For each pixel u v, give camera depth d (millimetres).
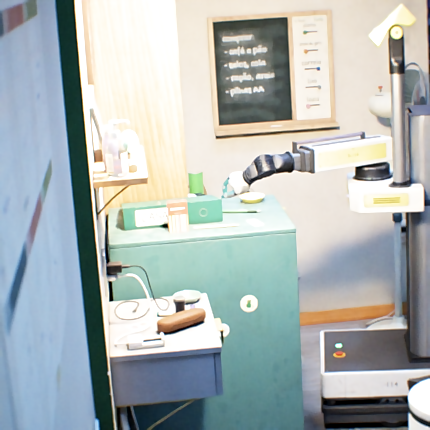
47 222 1080
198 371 2779
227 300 3256
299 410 3372
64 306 1224
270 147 5078
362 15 4970
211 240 3204
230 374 3316
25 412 728
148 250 3190
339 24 4969
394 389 4051
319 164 3927
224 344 3290
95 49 3511
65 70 2470
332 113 5054
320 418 4252
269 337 3300
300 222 5185
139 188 3642
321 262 5247
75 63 2469
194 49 4926
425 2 4986
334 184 5157
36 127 1037
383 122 5108
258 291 3259
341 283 5285
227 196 3978
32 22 1085
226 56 4942
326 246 5230
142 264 3199
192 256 3210
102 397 2678
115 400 2774
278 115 5036
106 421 2696
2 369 635
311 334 5184
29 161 931
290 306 3283
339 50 5000
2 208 702
